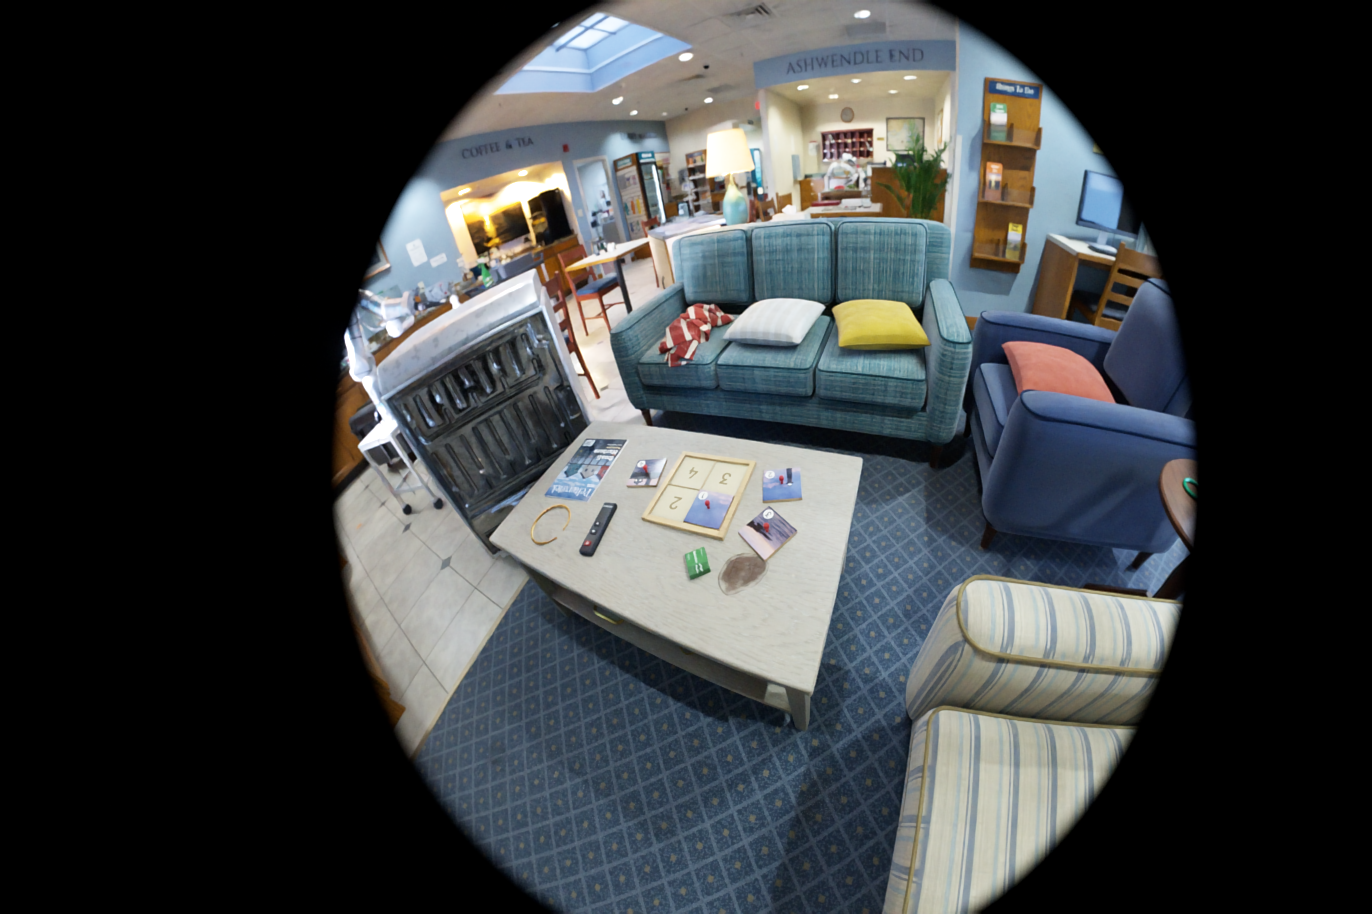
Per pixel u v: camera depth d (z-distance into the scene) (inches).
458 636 46.77
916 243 57.68
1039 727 17.99
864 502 57.53
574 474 43.09
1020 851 13.31
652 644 38.92
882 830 27.04
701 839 28.38
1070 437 30.92
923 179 106.90
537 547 35.15
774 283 70.82
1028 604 18.03
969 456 61.41
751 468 38.84
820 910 22.81
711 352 64.46
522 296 43.18
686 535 34.03
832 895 23.63
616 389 99.91
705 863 26.71
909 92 188.69
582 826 29.04
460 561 58.95
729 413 69.13
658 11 84.66
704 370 63.34
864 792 29.91
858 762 32.11
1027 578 42.72
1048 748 16.62
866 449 66.61
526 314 43.81
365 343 101.21
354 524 74.28
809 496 35.52
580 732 36.68
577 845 27.56
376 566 60.22
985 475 47.14
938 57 128.79
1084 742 16.00
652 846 27.91
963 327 46.16
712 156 70.64
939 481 58.26
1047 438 32.19
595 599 29.88
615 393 98.15
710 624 27.20
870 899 22.81
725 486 37.84
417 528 68.29
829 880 24.63
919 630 41.23
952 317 48.29
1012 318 47.90
